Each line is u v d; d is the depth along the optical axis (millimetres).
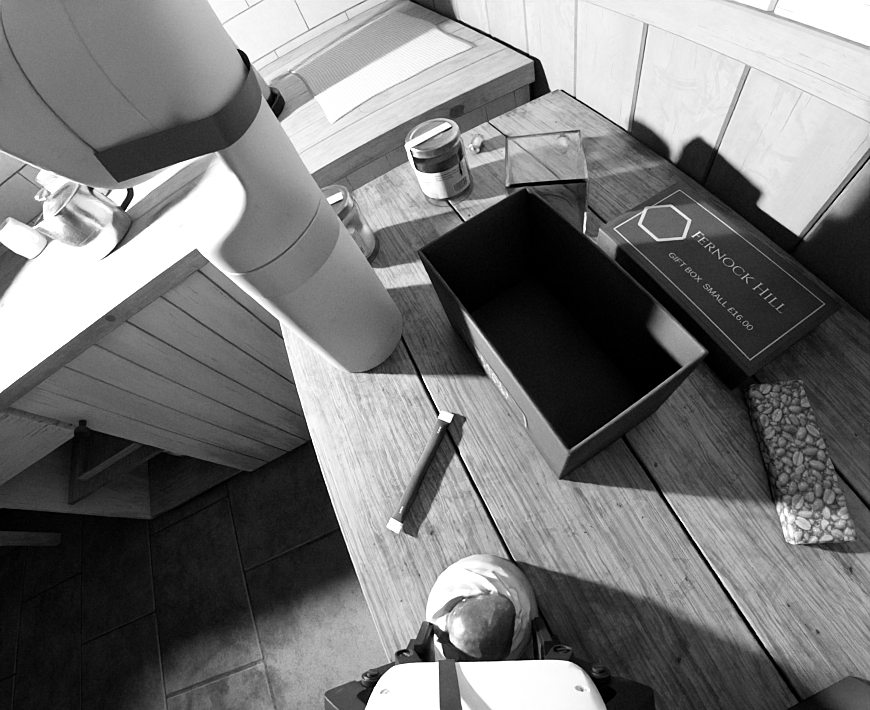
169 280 539
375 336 343
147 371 682
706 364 288
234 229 202
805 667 187
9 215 785
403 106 531
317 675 967
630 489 266
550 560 261
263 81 615
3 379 548
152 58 122
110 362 623
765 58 237
